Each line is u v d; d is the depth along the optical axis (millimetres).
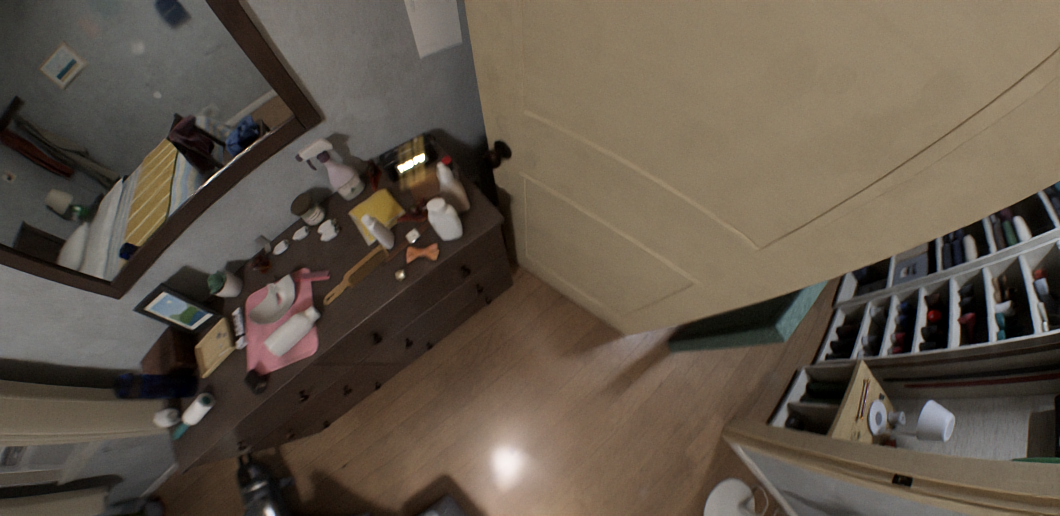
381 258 660
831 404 937
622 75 334
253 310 557
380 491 1030
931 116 117
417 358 1313
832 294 1494
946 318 691
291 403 629
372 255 659
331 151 648
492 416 1218
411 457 1115
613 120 410
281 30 348
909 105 128
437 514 844
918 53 97
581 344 1369
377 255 663
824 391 1048
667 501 1045
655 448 1158
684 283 654
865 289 1354
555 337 1381
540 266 1304
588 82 377
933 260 848
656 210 518
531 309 1436
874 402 768
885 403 773
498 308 1433
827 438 644
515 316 1419
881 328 1063
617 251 747
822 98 191
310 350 553
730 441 1101
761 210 352
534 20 331
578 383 1291
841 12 125
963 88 81
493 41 404
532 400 1254
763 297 488
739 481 1049
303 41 396
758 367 1309
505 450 1154
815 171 251
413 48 586
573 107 437
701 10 207
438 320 1008
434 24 566
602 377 1303
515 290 1475
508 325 1399
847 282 1455
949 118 103
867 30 119
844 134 197
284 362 535
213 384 489
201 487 854
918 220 179
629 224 614
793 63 188
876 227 229
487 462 1128
